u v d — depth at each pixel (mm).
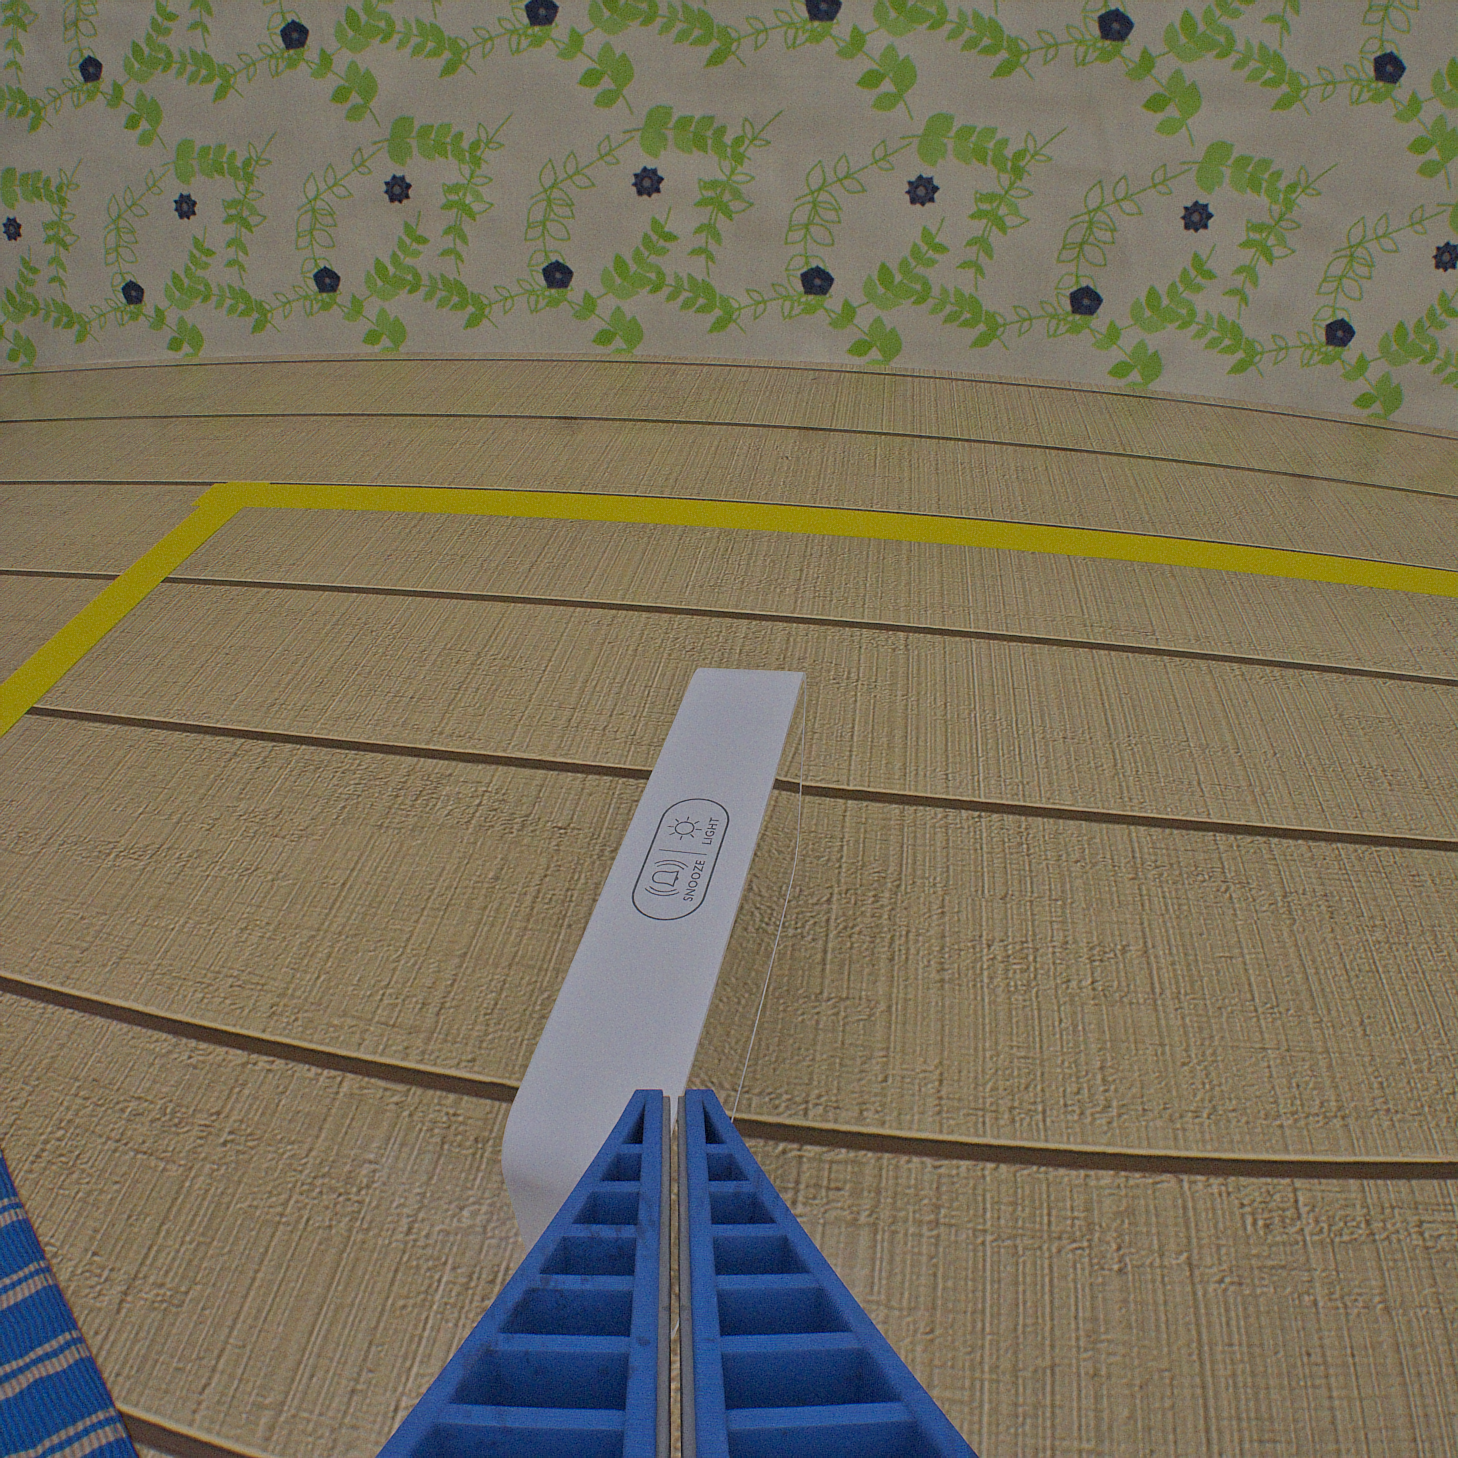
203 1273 230
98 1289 224
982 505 553
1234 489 576
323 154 699
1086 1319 222
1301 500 567
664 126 660
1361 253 623
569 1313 97
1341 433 656
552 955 315
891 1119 269
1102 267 666
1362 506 564
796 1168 258
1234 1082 271
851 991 303
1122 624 459
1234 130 597
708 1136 143
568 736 400
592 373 724
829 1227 245
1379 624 460
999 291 688
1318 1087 268
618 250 714
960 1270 234
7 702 422
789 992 303
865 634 453
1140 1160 255
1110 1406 204
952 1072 280
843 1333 89
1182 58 578
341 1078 279
